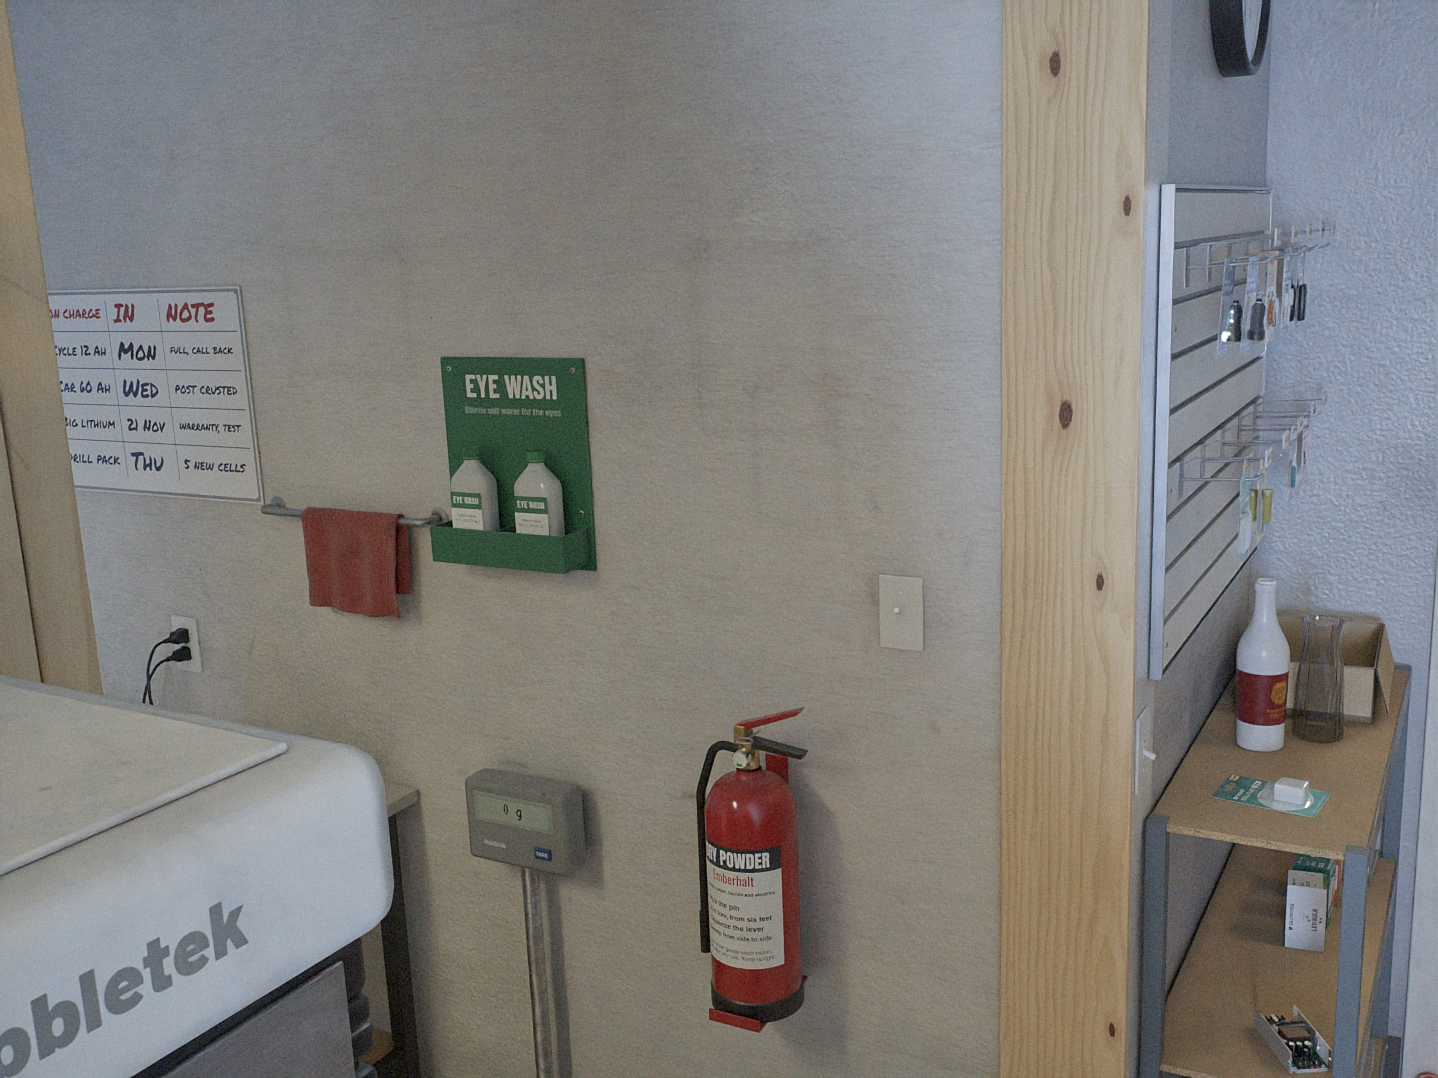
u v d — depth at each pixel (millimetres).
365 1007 202
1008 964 2152
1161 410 1963
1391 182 2589
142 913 158
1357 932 1968
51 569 405
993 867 2151
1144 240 1847
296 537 2725
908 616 2127
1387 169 2588
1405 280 2611
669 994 2511
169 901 161
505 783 2489
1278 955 2449
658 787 2428
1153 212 1881
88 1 2697
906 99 1971
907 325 2038
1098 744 2010
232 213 2631
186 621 2923
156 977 159
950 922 2207
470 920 2712
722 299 2174
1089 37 1819
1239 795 2158
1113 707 1988
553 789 2451
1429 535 2680
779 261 2115
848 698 2212
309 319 2593
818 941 2334
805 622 2221
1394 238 2605
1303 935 2459
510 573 2488
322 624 2740
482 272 2383
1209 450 2263
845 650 2197
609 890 2529
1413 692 2751
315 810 180
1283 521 2802
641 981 2537
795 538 2199
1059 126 1860
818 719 2246
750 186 2112
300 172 2530
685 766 2391
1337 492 2743
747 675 2294
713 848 2195
